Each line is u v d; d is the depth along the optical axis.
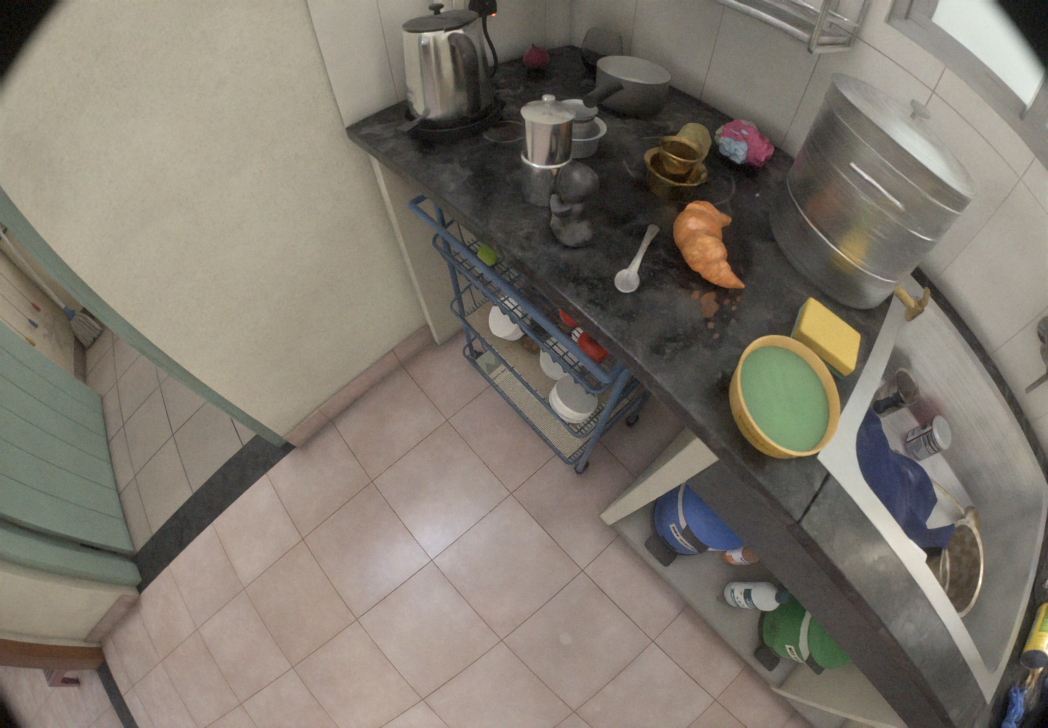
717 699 0.916
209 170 0.498
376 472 1.222
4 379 0.613
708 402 0.405
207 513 1.143
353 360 1.184
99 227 0.382
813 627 0.712
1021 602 0.244
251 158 0.546
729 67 0.571
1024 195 0.230
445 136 0.585
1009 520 0.389
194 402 1.319
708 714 0.897
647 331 0.440
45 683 0.614
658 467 0.682
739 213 0.527
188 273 0.597
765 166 0.587
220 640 0.961
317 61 0.493
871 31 0.300
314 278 0.865
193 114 0.402
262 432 1.131
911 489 0.535
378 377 1.324
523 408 1.197
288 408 1.100
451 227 1.022
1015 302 0.337
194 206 0.521
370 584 1.081
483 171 0.555
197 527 1.120
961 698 0.212
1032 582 0.250
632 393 1.325
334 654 0.984
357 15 0.460
